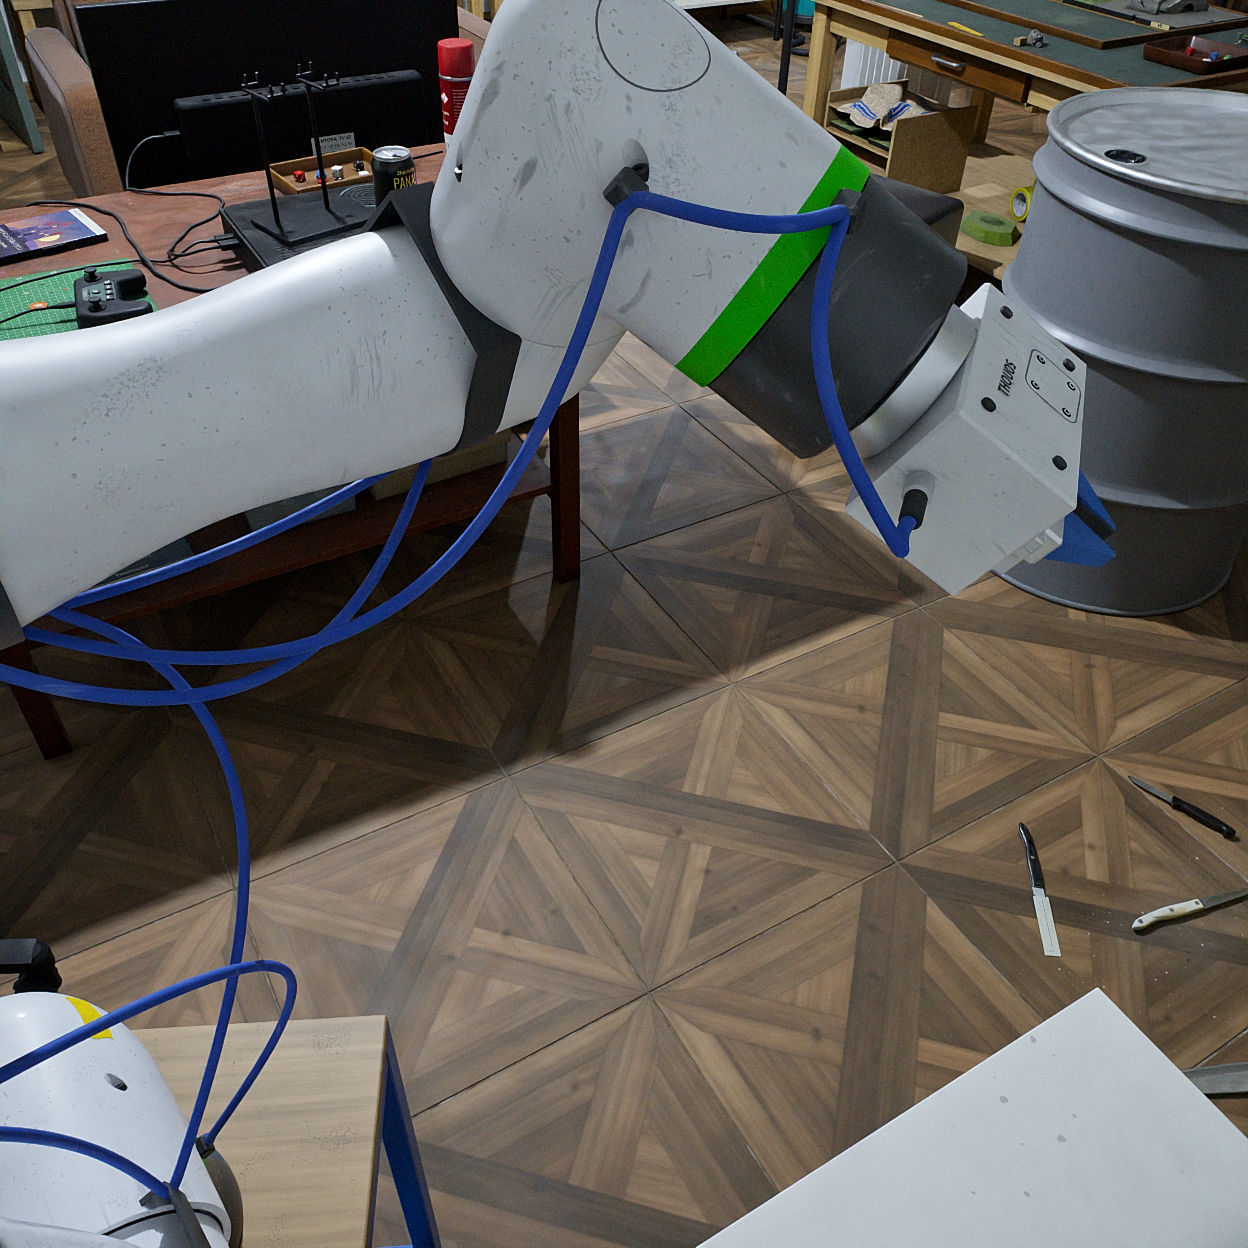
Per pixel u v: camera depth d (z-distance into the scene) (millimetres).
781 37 5912
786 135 383
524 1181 1394
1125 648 2196
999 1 3227
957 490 405
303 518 521
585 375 512
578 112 369
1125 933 1692
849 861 1784
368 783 1886
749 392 418
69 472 394
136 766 1904
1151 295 1868
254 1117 828
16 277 1669
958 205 2900
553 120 371
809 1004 1589
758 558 2395
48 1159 559
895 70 3923
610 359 3078
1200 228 1771
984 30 2949
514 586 2302
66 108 2922
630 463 2673
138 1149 579
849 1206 698
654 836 1814
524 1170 1404
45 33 3319
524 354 473
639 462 2677
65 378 399
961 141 3425
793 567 2373
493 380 472
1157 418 1986
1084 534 443
